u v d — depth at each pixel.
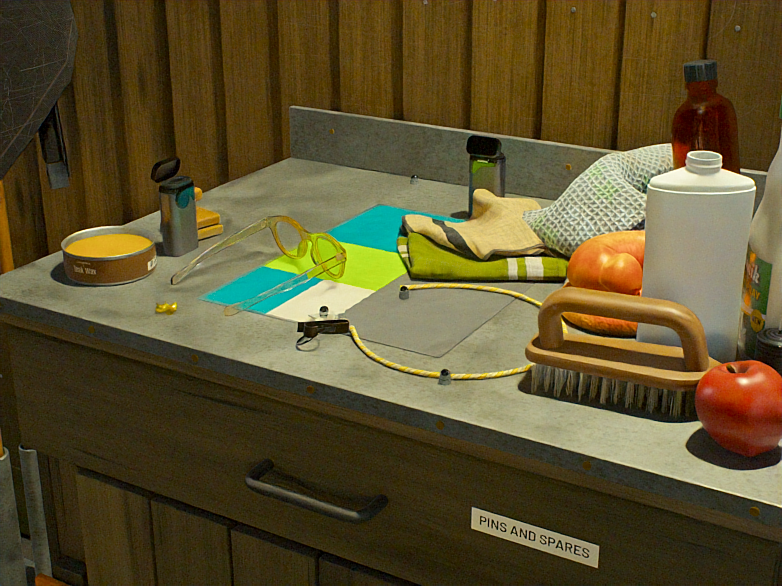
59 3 1.443
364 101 1.590
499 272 1.173
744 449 0.848
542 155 1.419
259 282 1.176
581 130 1.445
